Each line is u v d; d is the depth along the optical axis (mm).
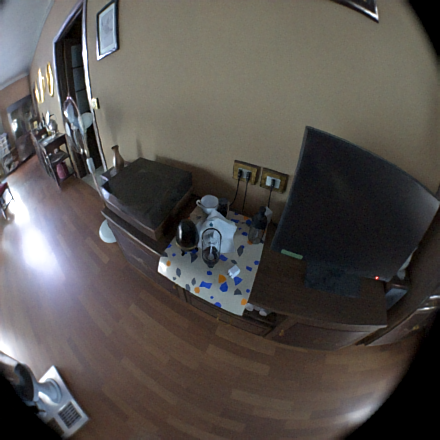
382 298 323
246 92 630
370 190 300
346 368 403
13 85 2156
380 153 404
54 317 699
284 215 496
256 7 419
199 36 585
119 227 770
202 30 565
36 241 1222
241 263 625
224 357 729
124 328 831
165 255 654
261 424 317
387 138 356
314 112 524
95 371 518
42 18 891
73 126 906
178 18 569
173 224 793
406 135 274
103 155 1456
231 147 791
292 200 458
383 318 250
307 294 482
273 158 710
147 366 652
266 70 544
